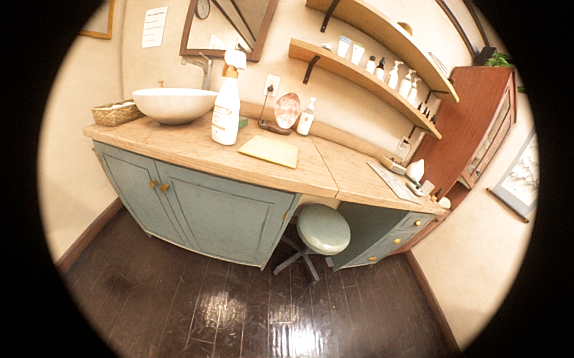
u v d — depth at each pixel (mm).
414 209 415
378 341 377
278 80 592
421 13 251
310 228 648
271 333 434
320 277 829
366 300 674
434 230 876
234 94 285
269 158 334
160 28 309
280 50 504
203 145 312
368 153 826
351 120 719
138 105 235
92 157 345
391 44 392
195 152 275
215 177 321
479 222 432
